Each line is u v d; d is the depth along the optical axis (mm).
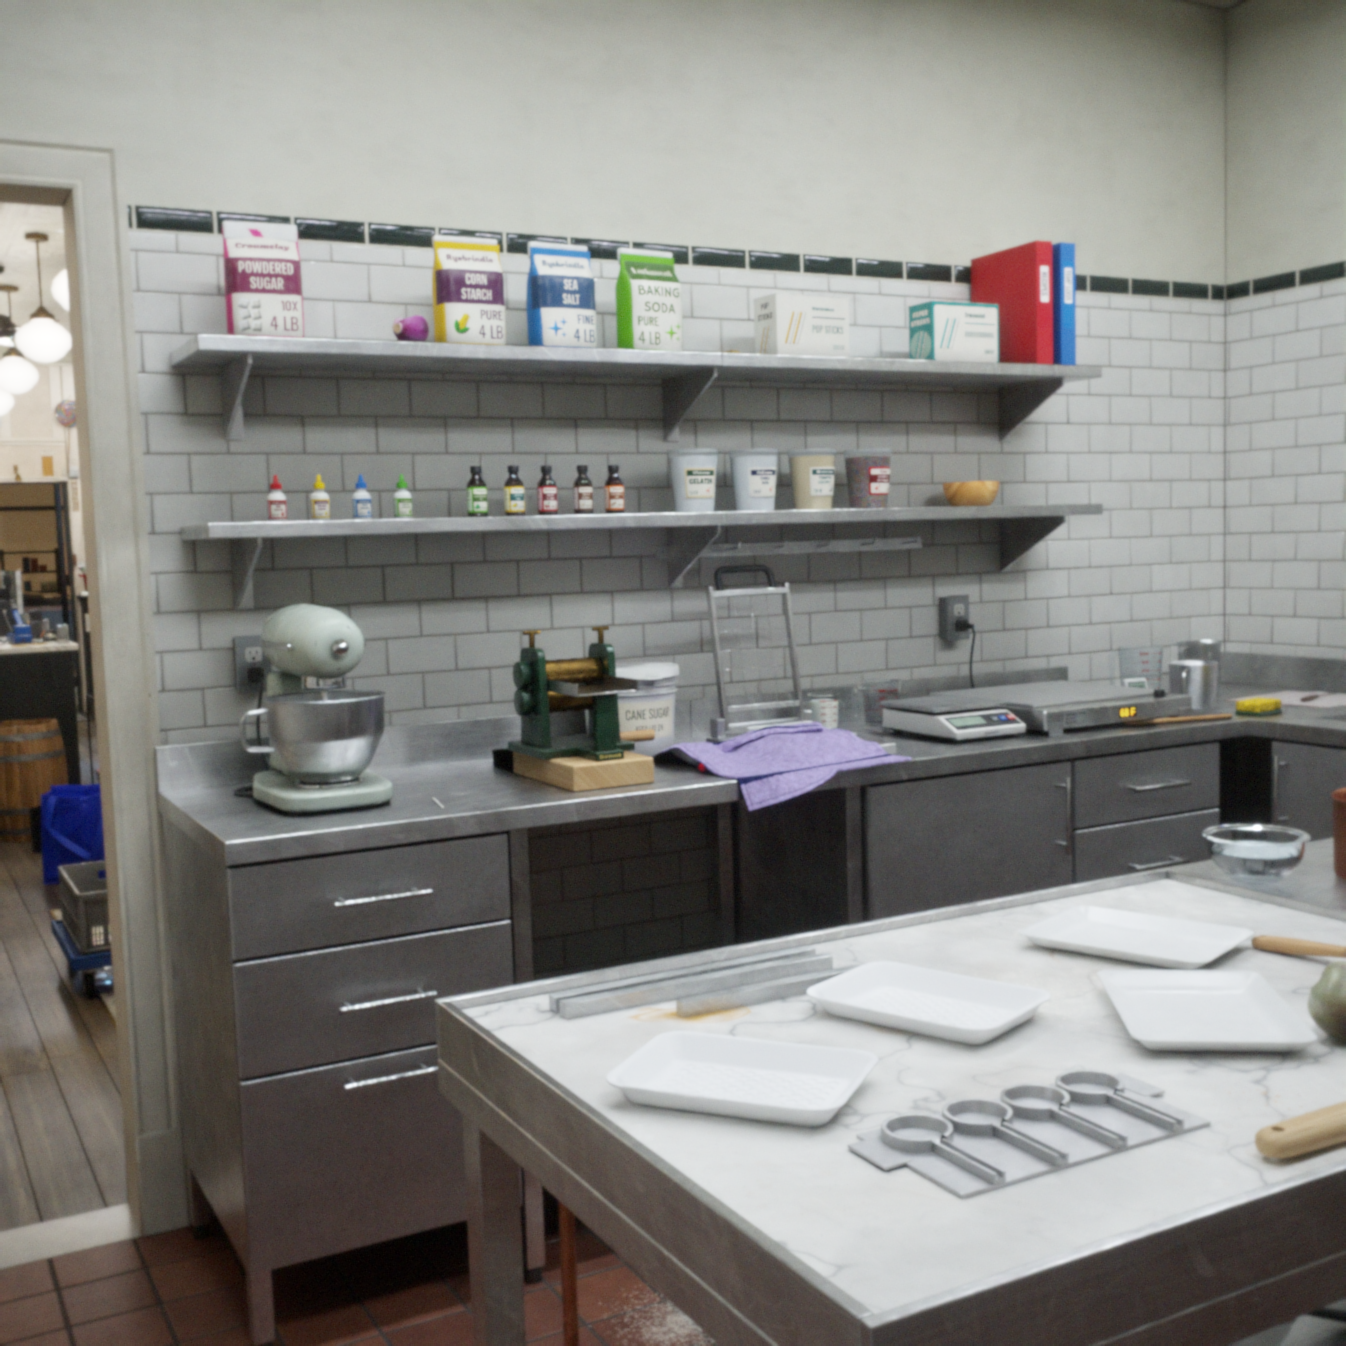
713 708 3543
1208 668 3738
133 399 2913
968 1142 1163
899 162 3751
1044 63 3949
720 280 3532
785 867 3354
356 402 3141
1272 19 4112
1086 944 1650
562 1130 1273
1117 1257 975
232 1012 2490
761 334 3457
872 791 3049
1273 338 4183
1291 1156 1115
